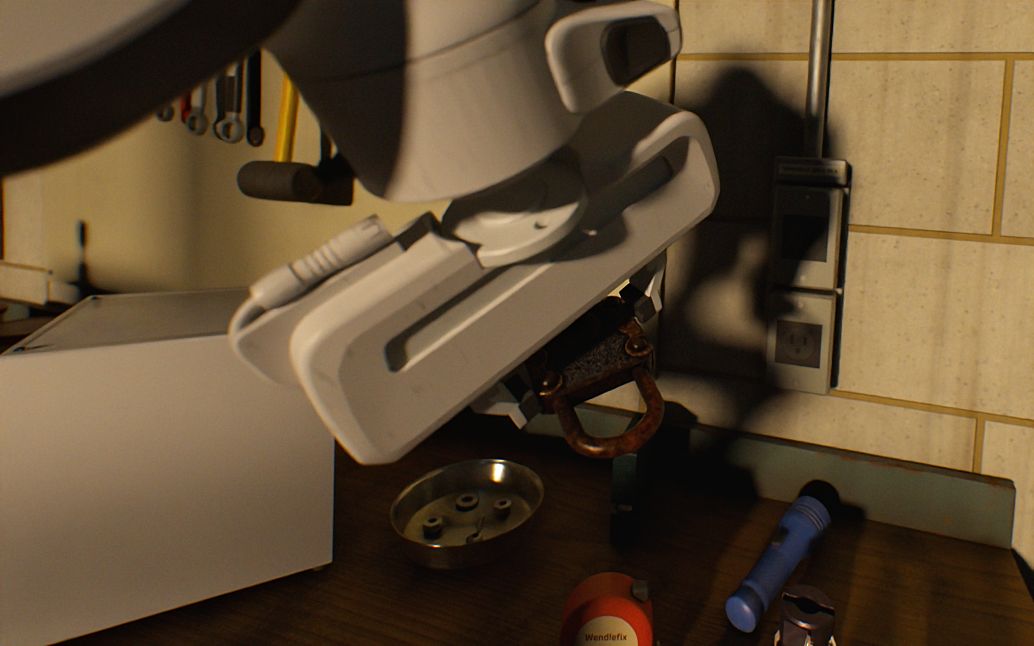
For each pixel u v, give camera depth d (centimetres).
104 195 100.0
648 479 65.4
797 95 67.6
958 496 62.3
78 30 10.2
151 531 45.7
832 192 60.9
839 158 66.5
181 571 46.9
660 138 24.4
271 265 89.8
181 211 94.9
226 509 48.3
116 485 44.3
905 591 54.2
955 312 63.7
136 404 44.6
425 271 20.1
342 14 14.3
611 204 25.4
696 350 72.3
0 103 9.9
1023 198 61.4
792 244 62.3
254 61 89.2
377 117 16.0
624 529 58.7
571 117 19.5
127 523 44.9
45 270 105.3
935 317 64.3
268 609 48.4
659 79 70.8
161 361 45.3
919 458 65.3
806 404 68.7
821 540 58.1
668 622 49.2
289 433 50.4
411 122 16.2
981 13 61.8
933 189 63.8
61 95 10.5
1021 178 61.4
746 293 70.2
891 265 65.4
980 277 62.8
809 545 56.6
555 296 24.7
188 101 93.5
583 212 23.0
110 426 43.9
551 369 29.0
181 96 12.8
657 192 26.9
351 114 16.1
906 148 64.5
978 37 62.0
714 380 71.8
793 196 62.1
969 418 63.7
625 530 58.7
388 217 83.1
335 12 14.2
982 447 63.4
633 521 58.6
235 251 91.8
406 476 69.1
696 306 72.1
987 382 63.1
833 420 67.9
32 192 107.7
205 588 47.9
